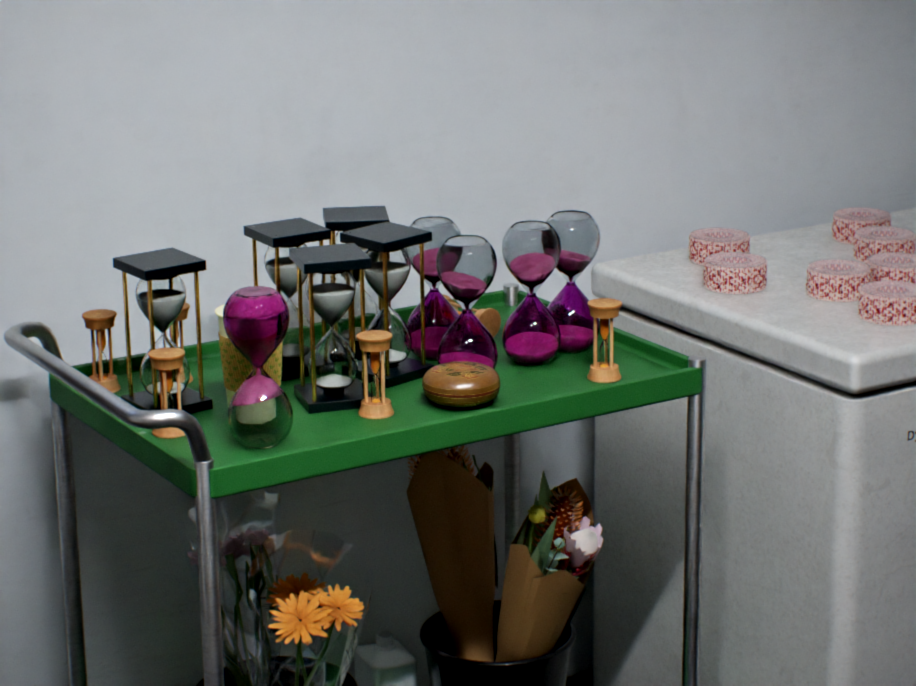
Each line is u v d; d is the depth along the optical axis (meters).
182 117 3.167
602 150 3.576
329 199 3.327
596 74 3.534
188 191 3.199
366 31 3.293
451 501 3.237
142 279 2.838
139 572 3.306
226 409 2.933
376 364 2.883
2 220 3.059
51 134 3.067
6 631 3.212
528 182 3.513
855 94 3.835
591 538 3.097
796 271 3.429
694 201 3.702
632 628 3.559
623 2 3.528
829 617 3.122
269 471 2.691
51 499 3.200
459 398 2.896
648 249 3.674
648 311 3.381
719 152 3.705
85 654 3.290
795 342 3.091
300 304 2.947
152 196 3.171
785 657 3.223
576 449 3.694
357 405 2.927
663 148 3.641
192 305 3.247
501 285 3.533
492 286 3.524
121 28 3.085
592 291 3.507
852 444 3.036
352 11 3.272
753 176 3.757
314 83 3.267
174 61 3.139
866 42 3.820
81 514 3.231
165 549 3.320
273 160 3.261
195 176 3.200
